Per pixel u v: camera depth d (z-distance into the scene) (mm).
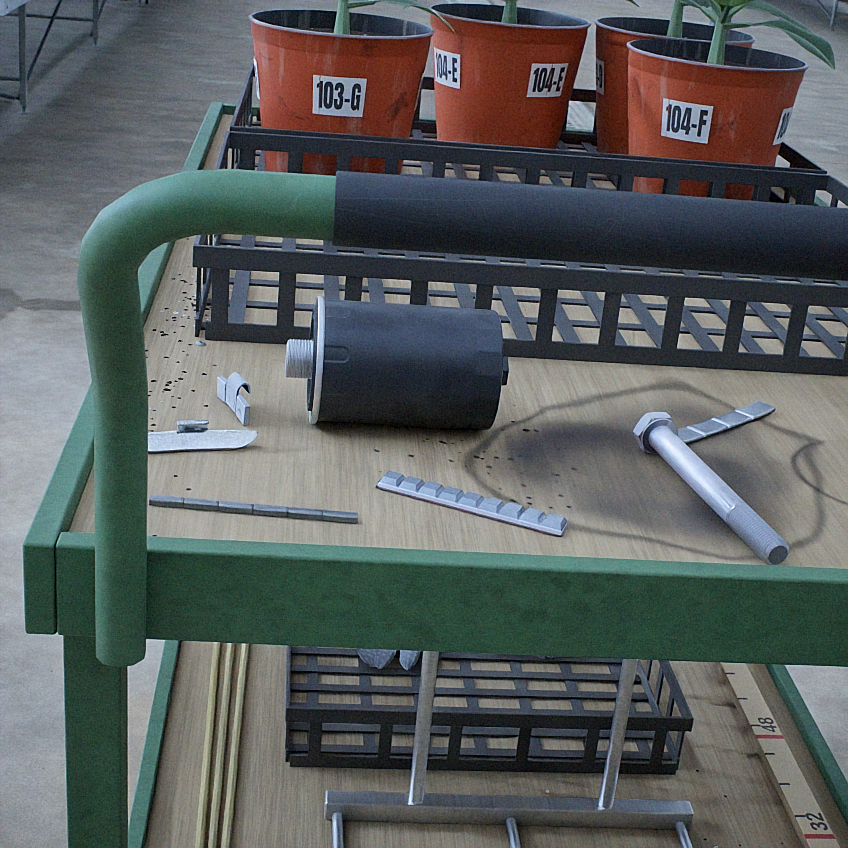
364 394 846
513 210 535
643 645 730
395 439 872
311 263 988
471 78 1587
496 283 1004
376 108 1396
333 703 1471
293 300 1000
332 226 535
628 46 1462
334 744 1405
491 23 1546
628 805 1328
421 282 1001
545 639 724
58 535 699
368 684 1513
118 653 683
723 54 1464
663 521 797
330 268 991
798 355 1044
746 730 1496
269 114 1423
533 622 720
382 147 1357
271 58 1388
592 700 1525
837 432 947
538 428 909
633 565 719
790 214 547
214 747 1390
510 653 727
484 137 1614
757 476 866
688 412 956
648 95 1440
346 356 839
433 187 535
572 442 890
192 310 1065
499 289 1169
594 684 1555
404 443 868
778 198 1549
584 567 713
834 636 735
